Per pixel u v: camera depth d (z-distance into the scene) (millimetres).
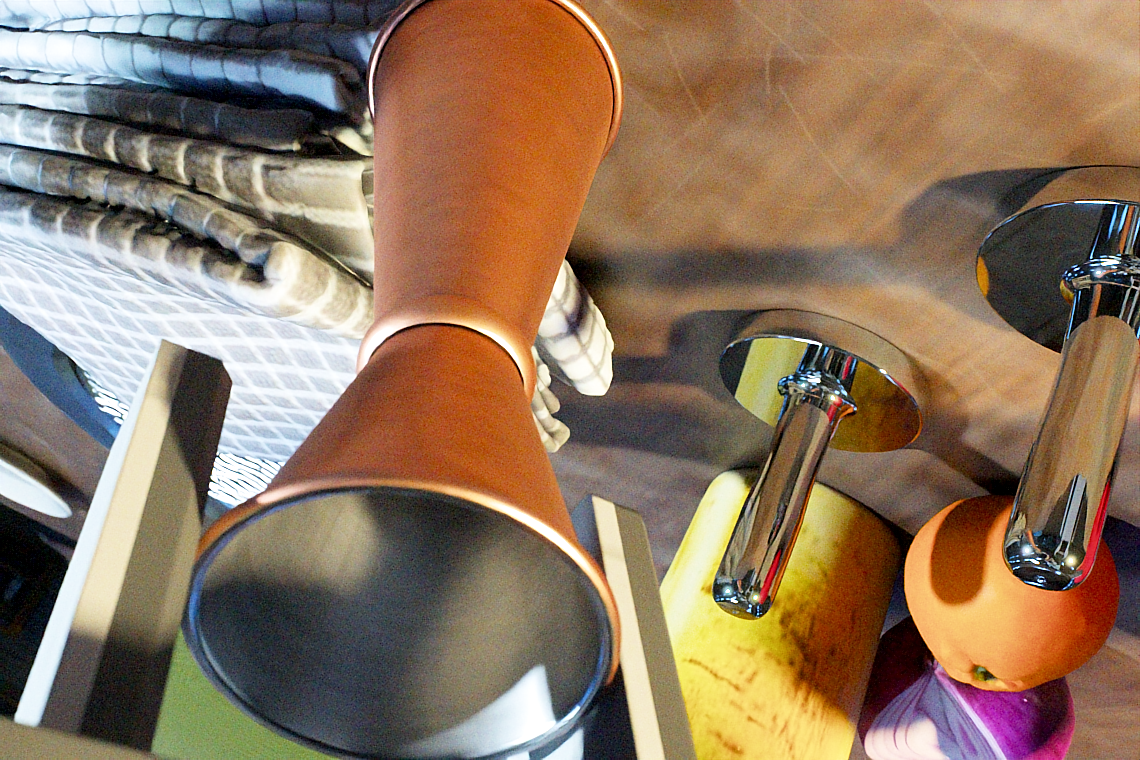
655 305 357
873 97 250
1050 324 274
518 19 205
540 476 131
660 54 265
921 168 262
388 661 146
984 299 291
